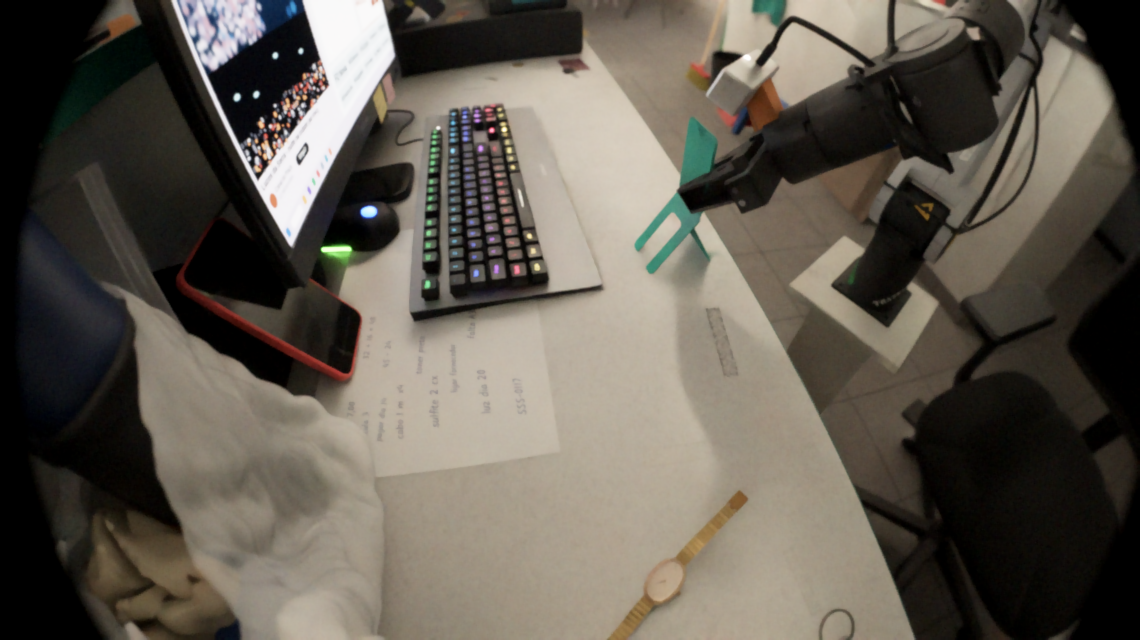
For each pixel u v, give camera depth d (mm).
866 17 1436
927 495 878
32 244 80
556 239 442
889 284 426
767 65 283
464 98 730
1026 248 1044
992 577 458
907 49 193
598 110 673
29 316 78
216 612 143
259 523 173
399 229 471
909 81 198
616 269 424
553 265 415
